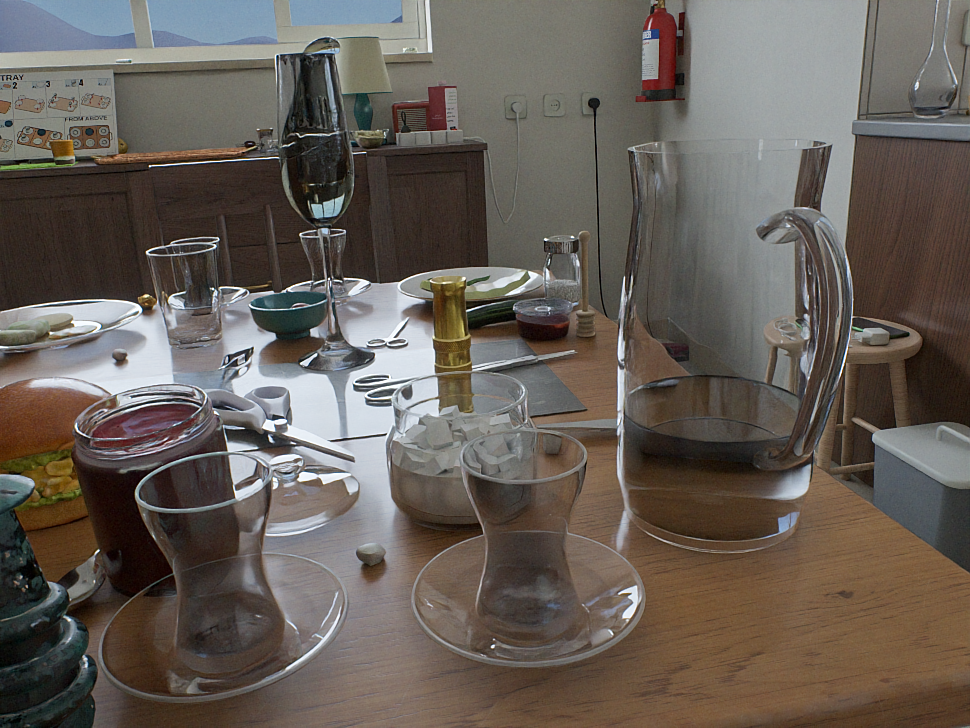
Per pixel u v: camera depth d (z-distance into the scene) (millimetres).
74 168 2417
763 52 2364
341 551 470
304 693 358
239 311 1033
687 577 430
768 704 339
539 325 845
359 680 365
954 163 1706
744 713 336
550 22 2976
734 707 339
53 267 2498
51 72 2669
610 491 526
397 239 2686
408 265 2719
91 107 2669
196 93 2808
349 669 372
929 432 1661
